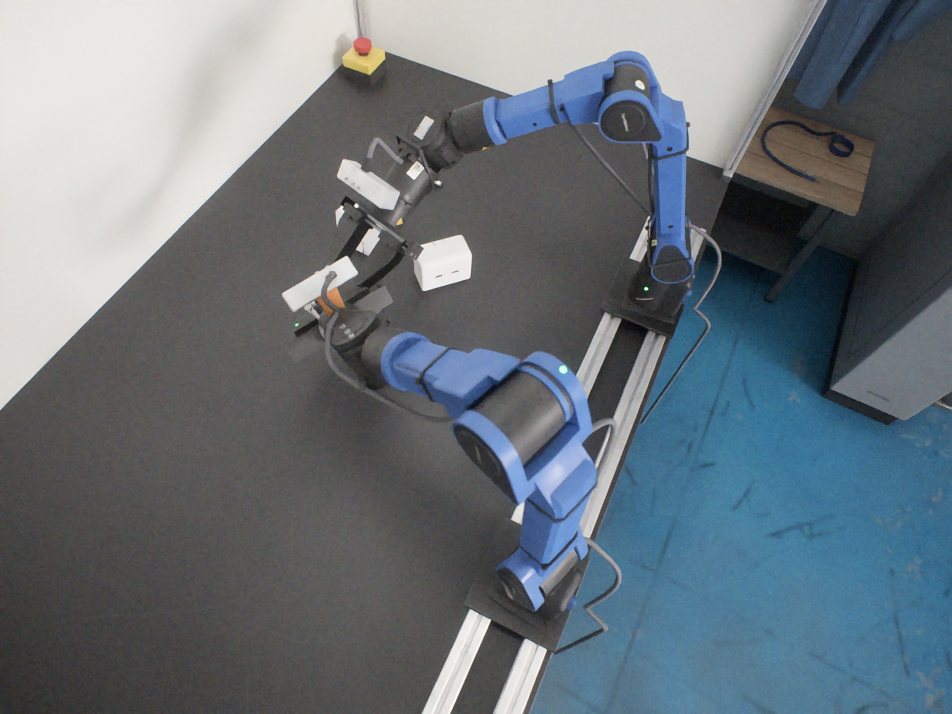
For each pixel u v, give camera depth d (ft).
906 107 5.438
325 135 4.147
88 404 3.073
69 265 3.072
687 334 6.253
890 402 5.521
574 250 3.720
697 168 4.135
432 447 3.034
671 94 3.898
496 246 3.710
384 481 2.935
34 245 2.848
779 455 5.613
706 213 3.924
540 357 1.570
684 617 4.867
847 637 4.837
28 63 2.487
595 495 2.858
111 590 2.635
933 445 5.729
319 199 3.846
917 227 5.437
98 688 2.446
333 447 3.012
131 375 3.166
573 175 4.049
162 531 2.772
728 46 3.513
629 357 3.348
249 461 2.957
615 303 3.382
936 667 4.748
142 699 2.434
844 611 4.937
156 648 2.529
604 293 3.563
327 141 4.117
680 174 2.563
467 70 4.453
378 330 2.053
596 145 4.208
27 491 2.837
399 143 2.667
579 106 2.342
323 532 2.801
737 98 3.727
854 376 5.486
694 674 4.660
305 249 3.637
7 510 2.788
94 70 2.766
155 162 3.311
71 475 2.884
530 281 3.585
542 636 2.507
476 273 3.598
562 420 1.541
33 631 2.540
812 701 4.596
